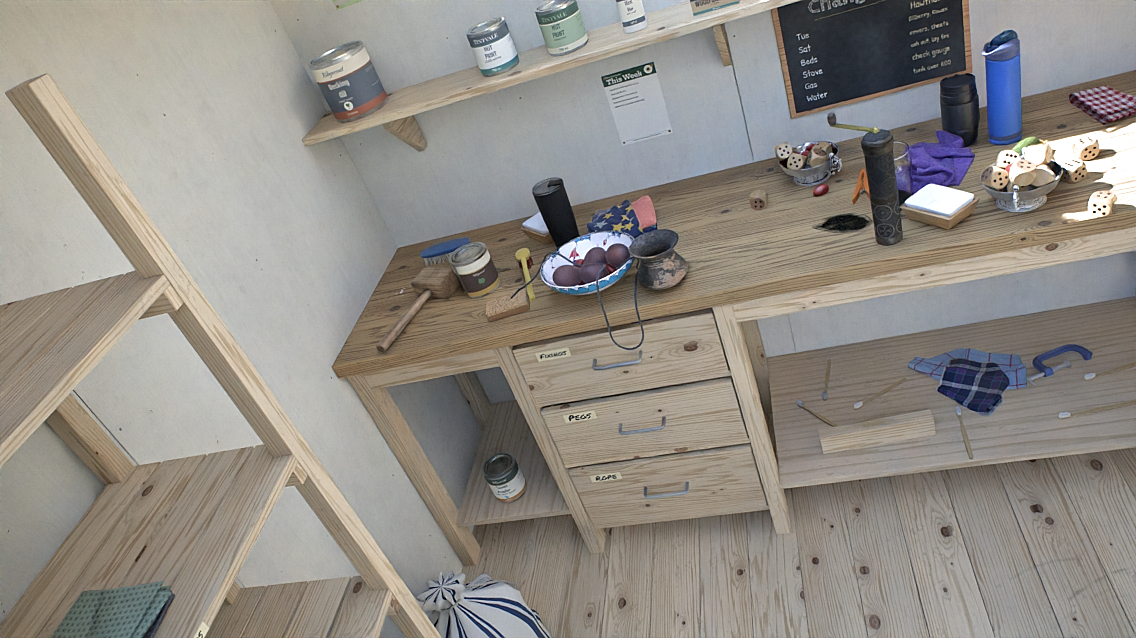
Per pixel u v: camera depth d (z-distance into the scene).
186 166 1.789
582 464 2.303
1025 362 2.320
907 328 2.562
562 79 2.235
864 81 2.118
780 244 1.919
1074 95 1.964
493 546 2.690
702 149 2.300
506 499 2.546
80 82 1.559
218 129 1.914
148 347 1.594
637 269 2.014
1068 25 1.982
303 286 2.116
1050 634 1.893
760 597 2.215
